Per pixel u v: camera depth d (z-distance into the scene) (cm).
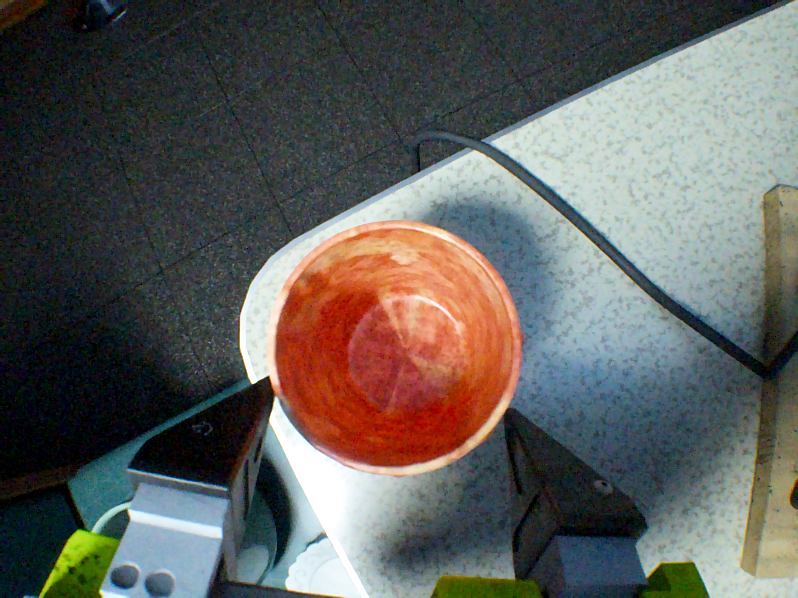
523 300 24.2
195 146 109.7
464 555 22.6
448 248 16.1
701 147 24.6
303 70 110.4
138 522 10.3
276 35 112.6
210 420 13.2
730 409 22.5
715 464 22.2
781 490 20.1
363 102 107.9
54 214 110.6
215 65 112.7
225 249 105.3
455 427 17.3
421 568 22.7
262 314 25.1
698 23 105.0
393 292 23.7
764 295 23.2
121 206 109.1
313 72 110.1
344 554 23.1
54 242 109.4
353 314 23.3
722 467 22.1
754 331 23.0
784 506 20.0
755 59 25.2
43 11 122.3
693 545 21.7
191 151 109.6
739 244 23.7
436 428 19.0
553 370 23.6
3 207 112.7
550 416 23.3
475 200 25.1
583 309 23.9
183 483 10.7
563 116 25.5
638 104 25.3
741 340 23.0
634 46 105.3
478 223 25.0
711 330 21.4
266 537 44.9
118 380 102.9
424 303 23.6
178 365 102.3
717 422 22.5
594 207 24.6
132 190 109.5
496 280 15.1
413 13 110.5
